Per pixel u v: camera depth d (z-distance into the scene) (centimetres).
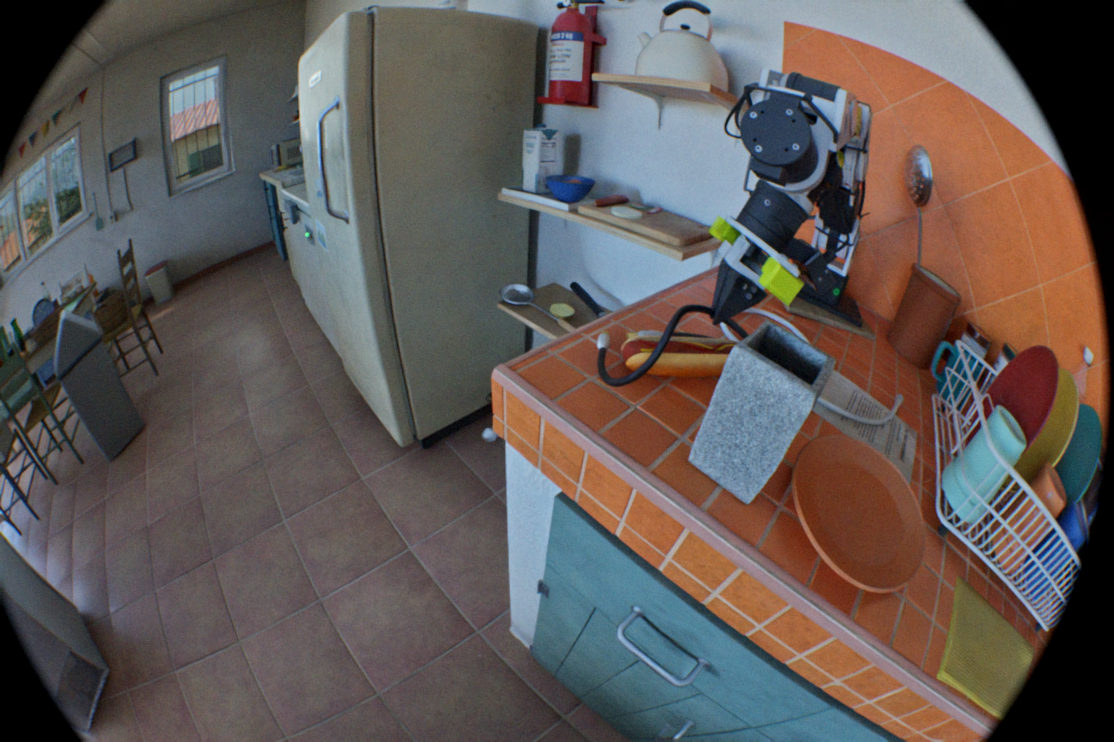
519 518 53.5
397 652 88.5
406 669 84.7
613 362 40.0
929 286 37.6
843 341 47.9
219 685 62.8
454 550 117.5
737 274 30.2
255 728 56.3
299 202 148.2
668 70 52.9
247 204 306.8
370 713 71.8
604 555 35.8
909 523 21.4
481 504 132.4
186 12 95.9
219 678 64.8
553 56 77.2
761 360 21.6
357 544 115.1
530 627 80.2
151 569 84.4
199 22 129.4
